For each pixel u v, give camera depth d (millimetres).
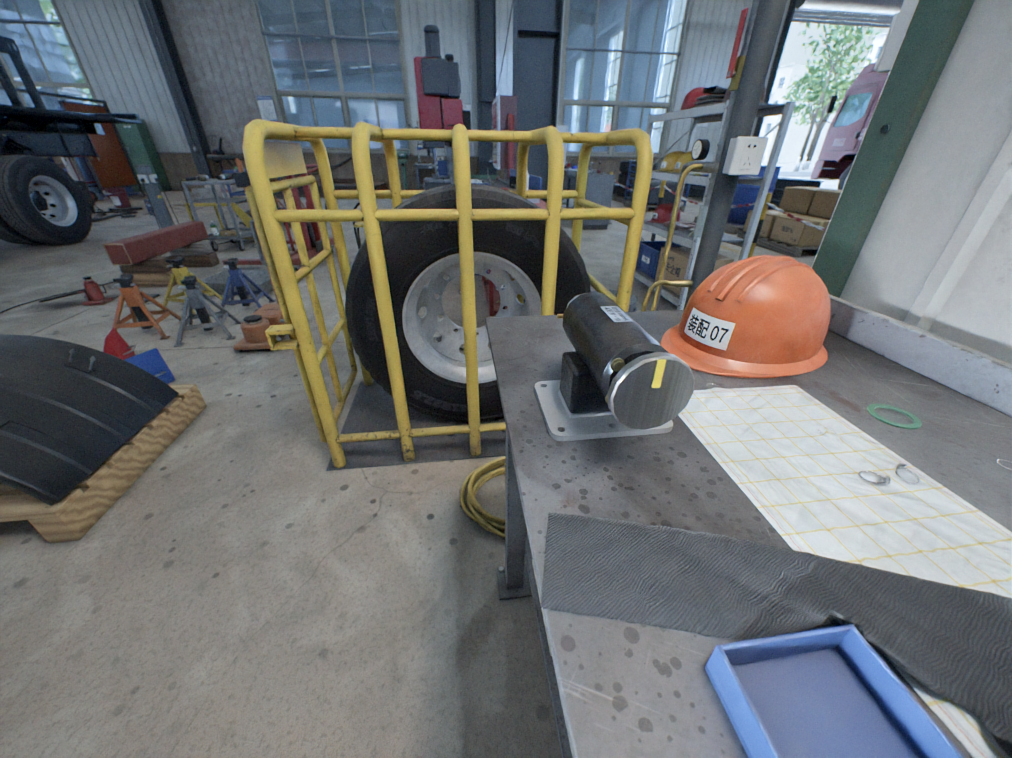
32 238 4879
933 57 667
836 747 226
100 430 1451
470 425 1601
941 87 674
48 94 7863
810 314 594
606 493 398
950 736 234
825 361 653
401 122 11727
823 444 468
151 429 1634
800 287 594
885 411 533
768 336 596
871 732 232
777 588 310
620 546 341
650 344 387
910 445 470
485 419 1876
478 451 1673
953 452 460
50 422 1349
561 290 1580
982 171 629
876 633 279
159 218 4776
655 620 287
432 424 1873
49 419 1353
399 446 1731
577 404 486
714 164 1108
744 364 618
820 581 313
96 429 1442
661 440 473
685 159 3129
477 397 1538
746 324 600
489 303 2649
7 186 4481
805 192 5420
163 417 1698
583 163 1755
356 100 11281
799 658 266
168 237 3823
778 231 5332
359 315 1519
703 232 1151
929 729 217
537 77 4949
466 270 1273
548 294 1355
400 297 1515
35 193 4934
